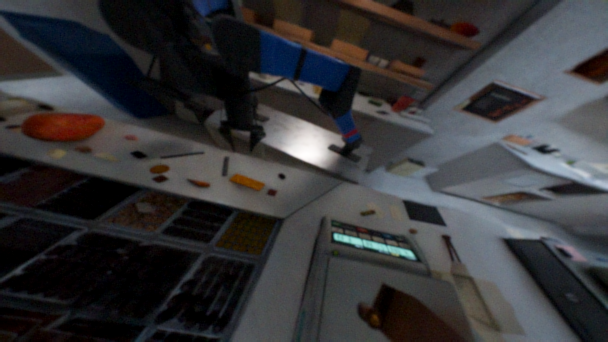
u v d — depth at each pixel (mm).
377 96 1538
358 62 1122
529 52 931
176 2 193
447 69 1232
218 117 618
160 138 469
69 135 361
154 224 402
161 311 275
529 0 861
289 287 284
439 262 402
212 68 206
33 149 348
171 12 200
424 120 1266
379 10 864
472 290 330
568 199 1560
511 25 952
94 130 409
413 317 186
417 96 1472
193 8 203
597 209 1617
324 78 257
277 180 466
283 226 366
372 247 317
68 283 280
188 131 1645
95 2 1161
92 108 1532
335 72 249
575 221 1962
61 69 1878
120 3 157
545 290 412
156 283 295
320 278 237
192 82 202
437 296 240
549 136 1643
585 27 804
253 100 585
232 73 199
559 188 1630
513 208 1984
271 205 399
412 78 1186
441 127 1546
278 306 261
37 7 1282
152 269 306
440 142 1730
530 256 457
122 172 362
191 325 263
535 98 1191
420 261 318
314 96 1066
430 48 1126
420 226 478
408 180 2045
